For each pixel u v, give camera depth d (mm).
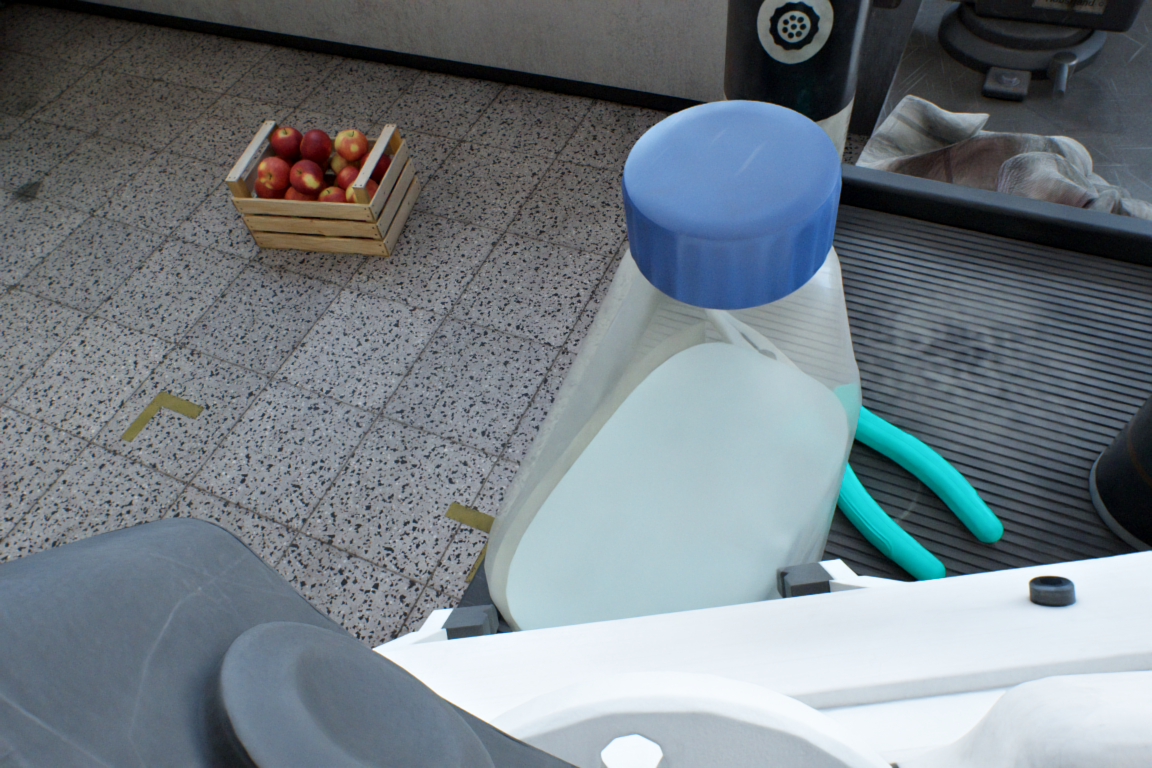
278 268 2014
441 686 117
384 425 1690
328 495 1604
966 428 409
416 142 2255
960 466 396
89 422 1788
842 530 383
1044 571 126
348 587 1482
